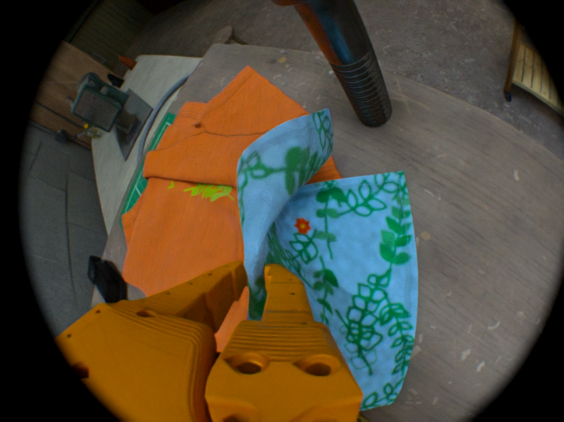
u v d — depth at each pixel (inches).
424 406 3.93
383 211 5.84
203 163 8.61
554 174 3.76
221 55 11.98
